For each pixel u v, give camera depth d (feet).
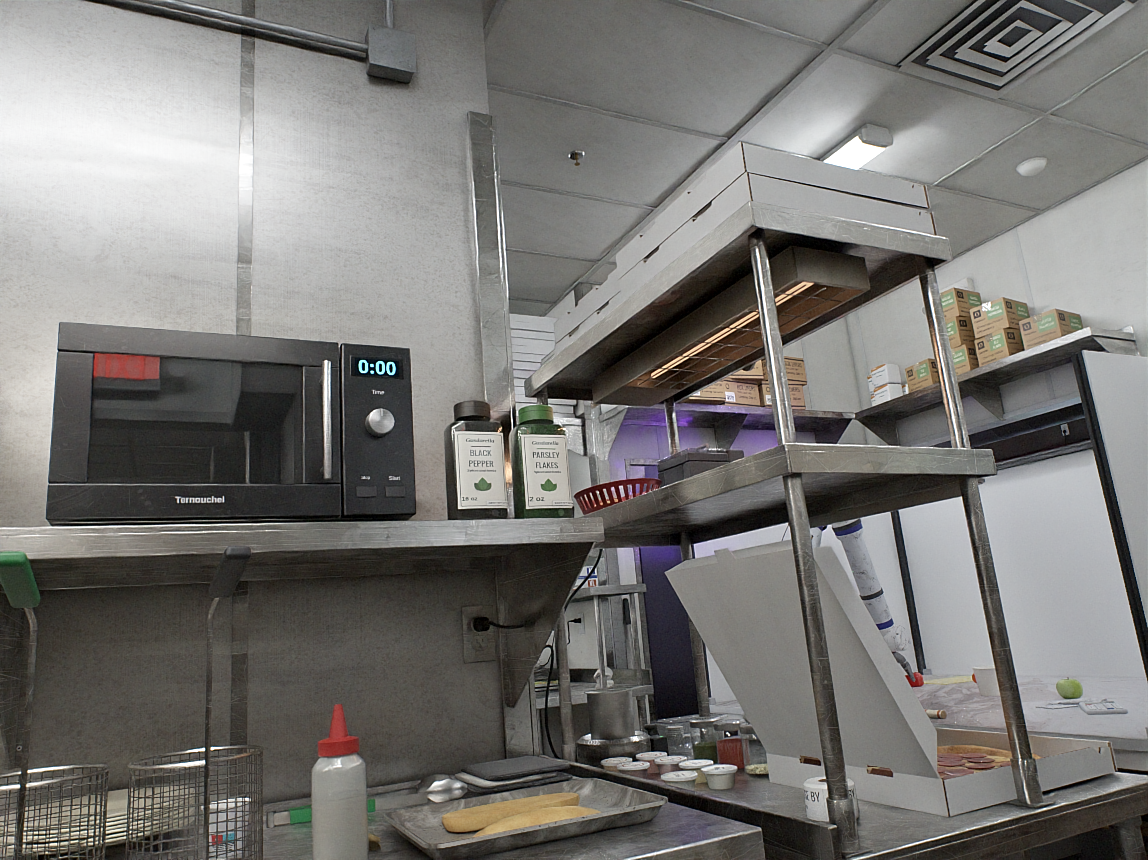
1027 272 14.796
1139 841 3.933
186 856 3.369
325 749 2.950
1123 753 6.339
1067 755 4.015
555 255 14.629
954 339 14.984
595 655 14.871
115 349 3.730
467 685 5.440
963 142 12.132
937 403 16.456
